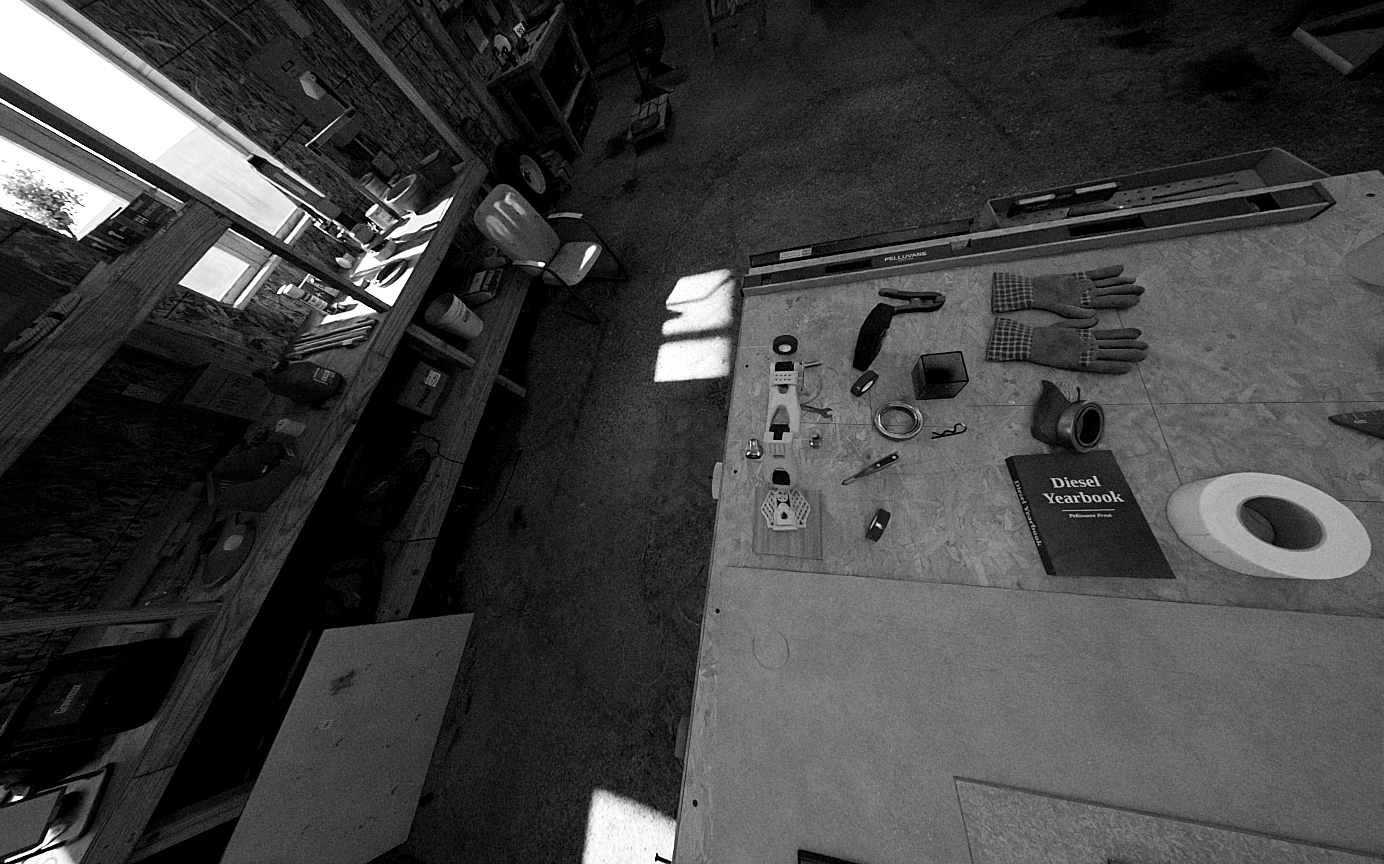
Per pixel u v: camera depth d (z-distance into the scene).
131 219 1.117
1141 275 0.685
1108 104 1.942
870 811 0.508
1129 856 0.414
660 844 1.304
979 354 0.729
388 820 1.569
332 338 1.787
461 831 1.555
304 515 1.416
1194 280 0.651
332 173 2.295
